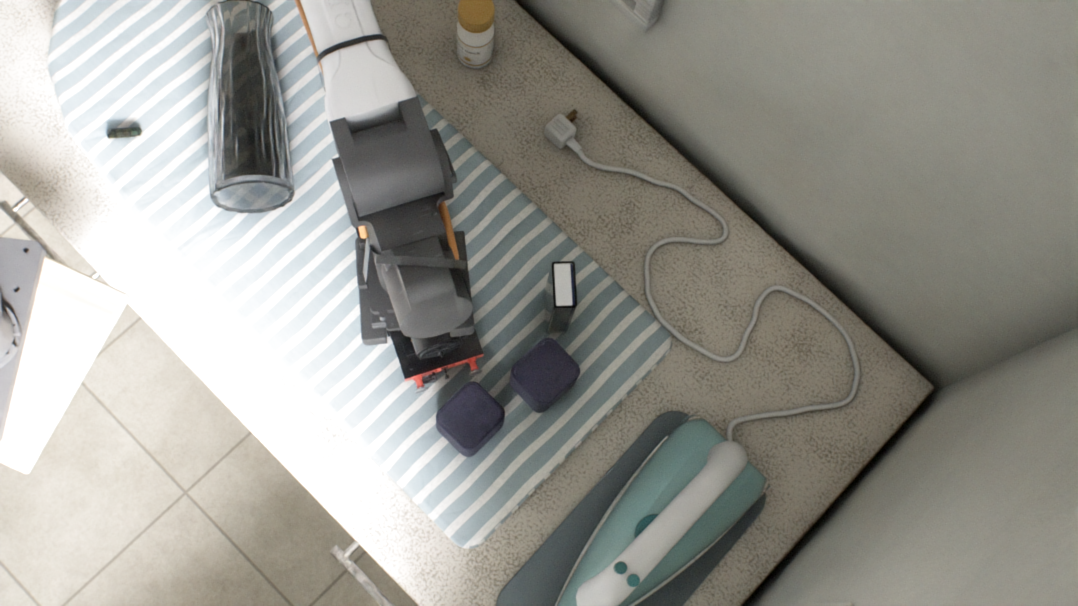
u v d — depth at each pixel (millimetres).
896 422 1256
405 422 1104
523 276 1152
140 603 1999
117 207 1256
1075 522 653
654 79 1271
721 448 1105
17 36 1300
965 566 748
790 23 1002
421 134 811
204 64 1188
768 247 1299
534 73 1335
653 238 1292
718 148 1276
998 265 1033
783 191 1235
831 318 1276
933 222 1061
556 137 1290
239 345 1225
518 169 1302
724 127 1230
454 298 841
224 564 2026
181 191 1149
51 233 2162
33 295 1092
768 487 1174
